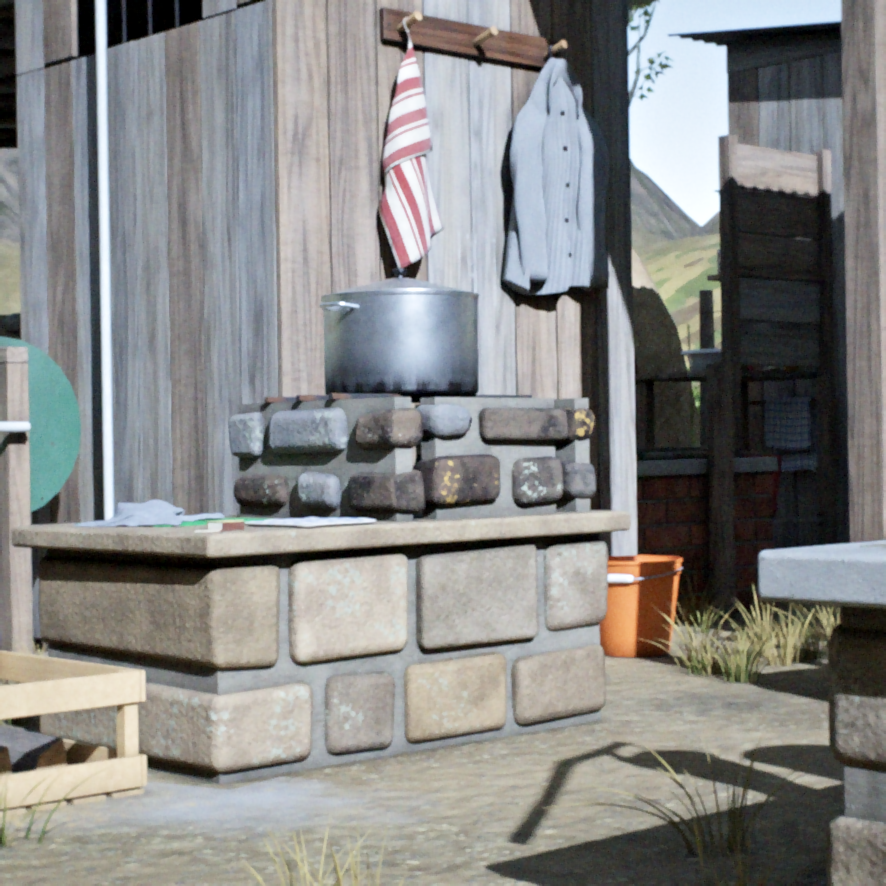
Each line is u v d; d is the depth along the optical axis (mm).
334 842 2634
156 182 4757
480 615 3486
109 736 3321
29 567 4642
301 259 4427
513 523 3515
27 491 4641
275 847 2607
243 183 4487
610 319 5165
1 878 2446
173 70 4695
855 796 1824
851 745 1816
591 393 5108
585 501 3753
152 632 3219
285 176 4397
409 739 3388
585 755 3329
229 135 4526
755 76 7325
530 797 2944
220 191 4555
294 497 3629
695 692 4136
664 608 4832
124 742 3021
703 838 2545
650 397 6779
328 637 3238
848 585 1756
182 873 2457
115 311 4904
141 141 4804
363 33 4567
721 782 3045
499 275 4875
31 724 3821
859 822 1815
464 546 3496
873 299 3886
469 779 3111
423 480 3444
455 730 3456
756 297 6600
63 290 5091
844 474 7041
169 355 4725
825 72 7083
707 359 6793
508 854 2538
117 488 4907
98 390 4967
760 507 6069
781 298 6699
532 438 3622
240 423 3722
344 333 3673
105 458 4861
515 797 2946
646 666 4628
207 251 4598
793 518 6791
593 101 5130
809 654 4697
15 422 4571
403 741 3387
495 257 4866
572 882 2371
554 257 4912
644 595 4802
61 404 4806
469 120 4812
